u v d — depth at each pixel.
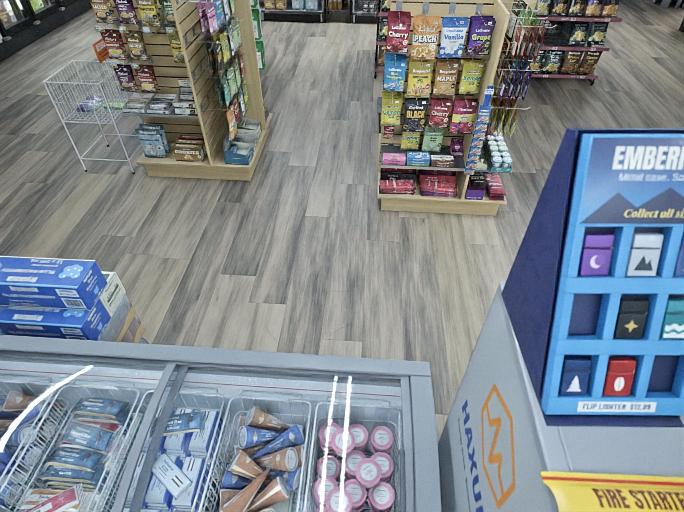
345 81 4.926
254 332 2.449
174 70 3.206
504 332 0.784
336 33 6.097
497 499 0.776
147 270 2.791
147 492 1.231
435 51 2.506
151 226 3.102
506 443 0.745
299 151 3.842
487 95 2.556
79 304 1.528
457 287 2.699
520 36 2.505
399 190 3.113
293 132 4.084
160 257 2.877
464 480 1.006
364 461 1.293
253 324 2.489
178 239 3.005
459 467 1.059
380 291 2.673
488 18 2.405
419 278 2.752
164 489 1.236
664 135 0.519
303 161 3.725
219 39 2.949
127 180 3.508
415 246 2.965
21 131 4.066
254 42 3.301
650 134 0.519
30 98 4.564
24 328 1.532
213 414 1.395
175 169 3.491
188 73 2.902
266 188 3.440
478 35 2.419
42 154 3.781
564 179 0.578
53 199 3.322
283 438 1.394
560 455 0.597
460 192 3.115
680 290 0.573
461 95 2.879
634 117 4.327
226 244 2.971
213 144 3.394
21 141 3.936
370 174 3.589
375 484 1.253
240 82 3.287
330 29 6.218
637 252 0.563
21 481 1.354
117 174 3.569
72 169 3.617
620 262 0.562
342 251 2.927
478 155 2.812
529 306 0.682
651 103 4.551
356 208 3.263
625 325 0.591
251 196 3.364
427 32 2.435
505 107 2.835
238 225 3.115
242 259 2.867
